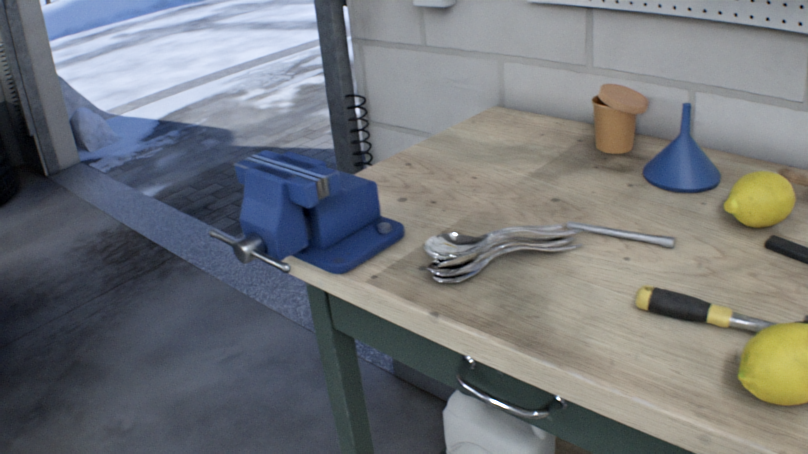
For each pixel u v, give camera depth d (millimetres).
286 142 3908
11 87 3546
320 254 833
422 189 1011
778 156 989
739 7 917
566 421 730
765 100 969
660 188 946
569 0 1109
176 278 2609
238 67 5796
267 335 2224
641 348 637
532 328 685
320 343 1037
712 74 1014
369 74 1549
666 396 572
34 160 3916
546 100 1255
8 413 1904
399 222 892
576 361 631
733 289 705
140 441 1790
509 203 945
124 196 3420
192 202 3262
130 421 1867
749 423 526
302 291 2454
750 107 991
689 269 751
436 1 1282
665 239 794
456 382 838
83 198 3455
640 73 1101
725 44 978
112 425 1853
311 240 848
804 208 852
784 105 950
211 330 2271
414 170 1078
